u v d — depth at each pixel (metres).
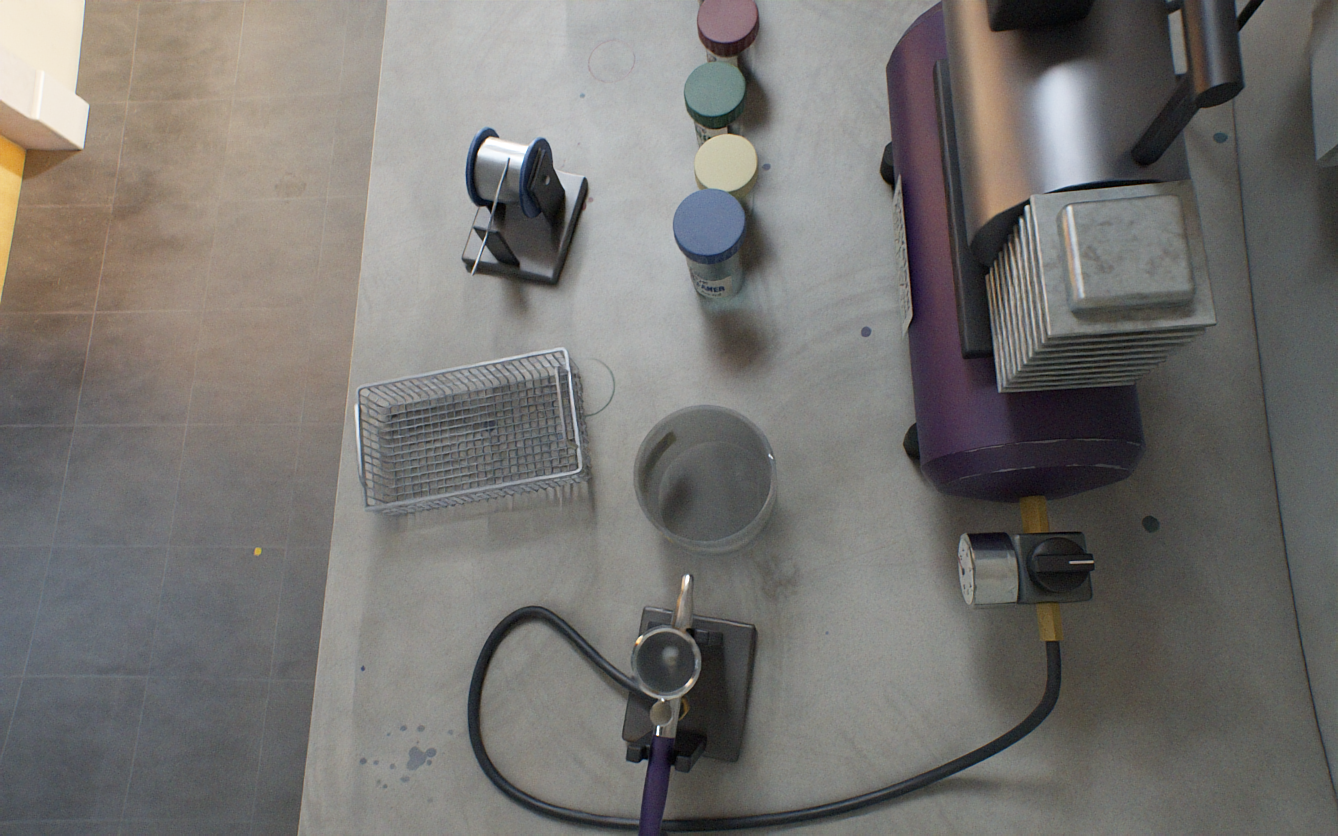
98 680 1.543
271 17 1.802
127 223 1.742
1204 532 0.544
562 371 0.575
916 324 0.506
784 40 0.658
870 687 0.551
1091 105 0.366
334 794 0.584
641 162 0.653
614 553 0.592
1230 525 0.543
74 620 1.573
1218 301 0.573
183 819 1.469
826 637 0.561
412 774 0.579
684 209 0.545
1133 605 0.541
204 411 1.629
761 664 0.563
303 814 0.584
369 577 0.613
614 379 0.619
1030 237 0.369
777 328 0.611
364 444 0.595
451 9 0.706
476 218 0.651
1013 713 0.537
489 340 0.639
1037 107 0.376
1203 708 0.524
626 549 0.592
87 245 1.743
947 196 0.468
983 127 0.396
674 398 0.610
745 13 0.599
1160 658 0.532
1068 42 0.375
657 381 0.614
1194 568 0.540
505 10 0.699
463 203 0.667
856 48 0.649
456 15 0.704
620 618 0.582
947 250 0.486
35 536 1.620
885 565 0.566
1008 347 0.414
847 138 0.634
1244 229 0.582
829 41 0.653
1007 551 0.465
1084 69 0.370
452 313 0.648
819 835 0.537
